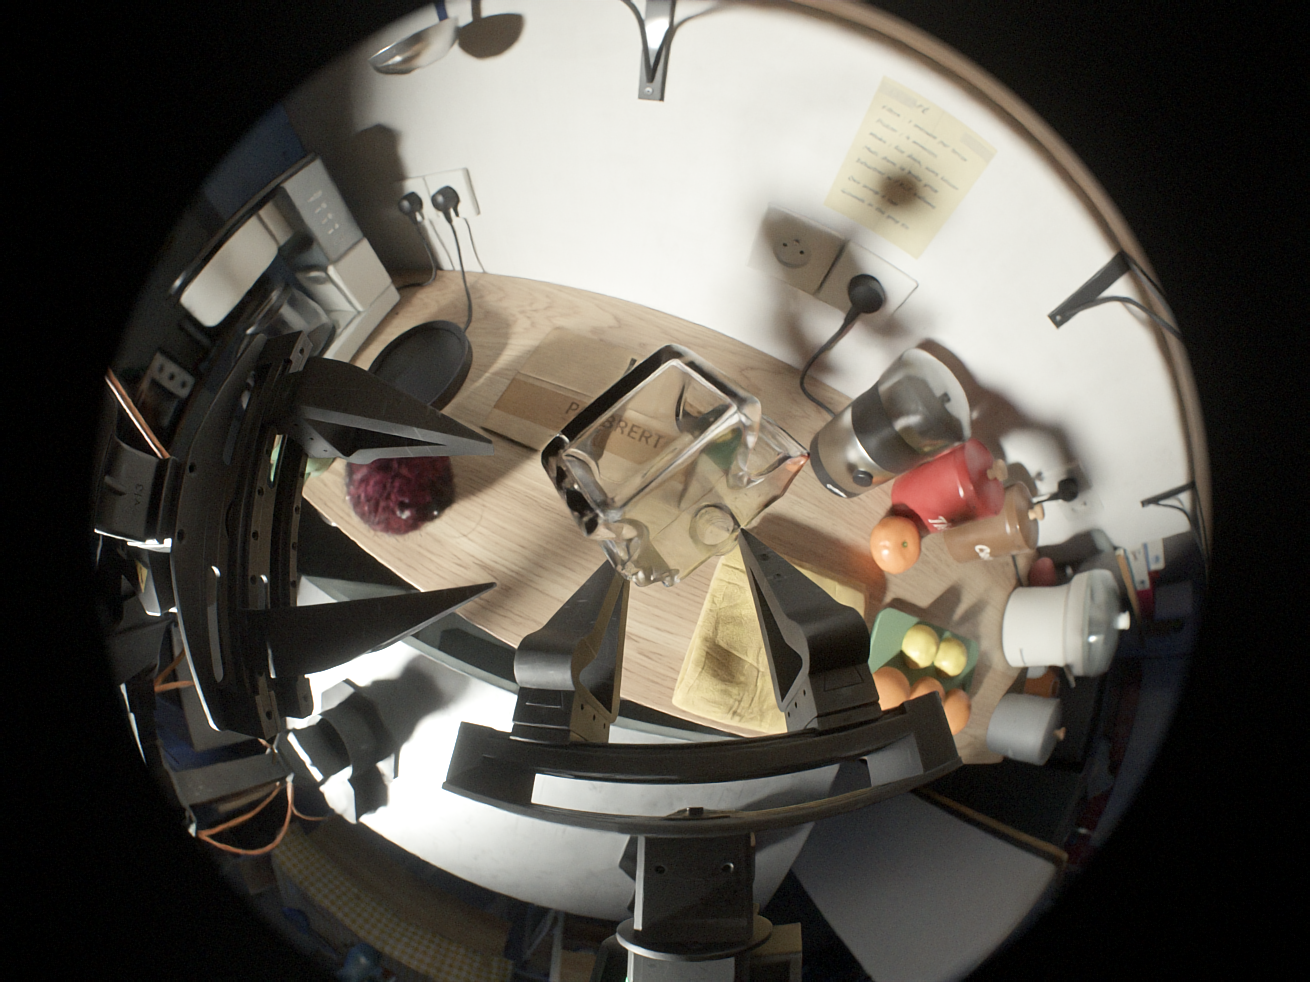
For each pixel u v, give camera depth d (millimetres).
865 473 273
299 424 67
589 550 312
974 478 225
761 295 312
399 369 330
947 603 327
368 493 220
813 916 762
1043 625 238
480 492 317
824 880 522
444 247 355
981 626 323
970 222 107
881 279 211
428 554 297
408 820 316
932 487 280
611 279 368
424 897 413
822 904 432
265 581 70
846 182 145
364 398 74
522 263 373
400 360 334
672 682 288
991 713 288
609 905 308
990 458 235
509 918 700
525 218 290
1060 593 226
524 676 85
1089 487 185
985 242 111
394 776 336
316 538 1097
